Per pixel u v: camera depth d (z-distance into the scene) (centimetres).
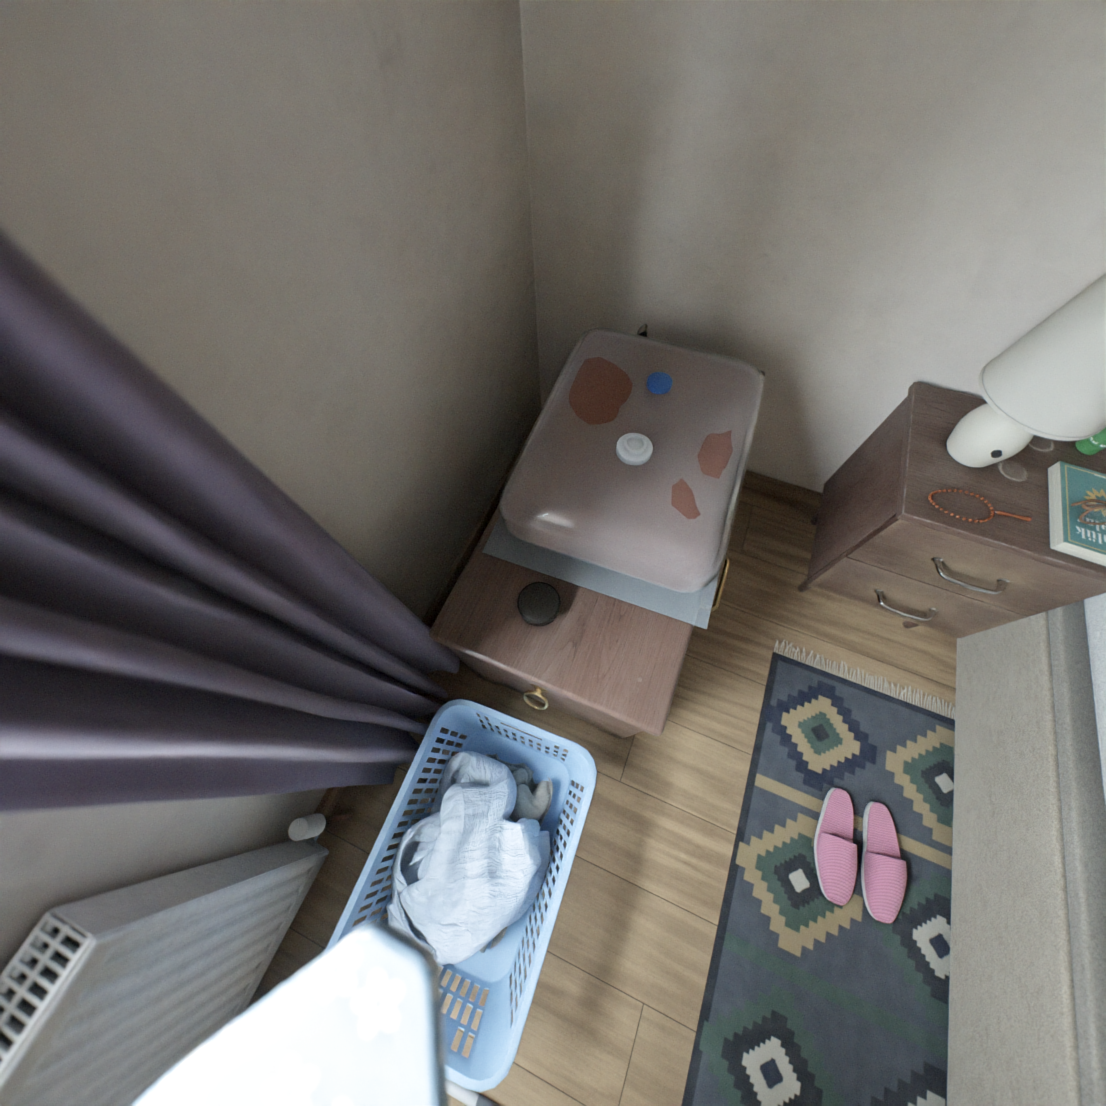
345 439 74.5
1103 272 77.8
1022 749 97.5
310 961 102.2
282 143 49.2
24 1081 47.5
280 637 51.7
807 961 100.3
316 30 48.4
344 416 72.5
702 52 74.2
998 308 87.8
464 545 140.8
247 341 53.2
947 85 67.3
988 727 107.4
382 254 68.2
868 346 103.2
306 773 75.9
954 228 80.5
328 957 35.1
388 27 56.2
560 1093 92.4
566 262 114.5
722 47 72.9
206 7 39.4
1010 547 84.9
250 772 62.2
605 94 83.6
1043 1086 74.0
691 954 101.8
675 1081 92.9
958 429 90.6
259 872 78.3
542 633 84.5
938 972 99.2
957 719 116.9
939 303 90.9
